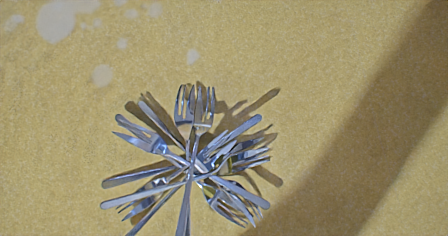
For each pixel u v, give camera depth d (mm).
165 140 432
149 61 443
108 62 442
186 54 445
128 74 441
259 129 435
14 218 419
